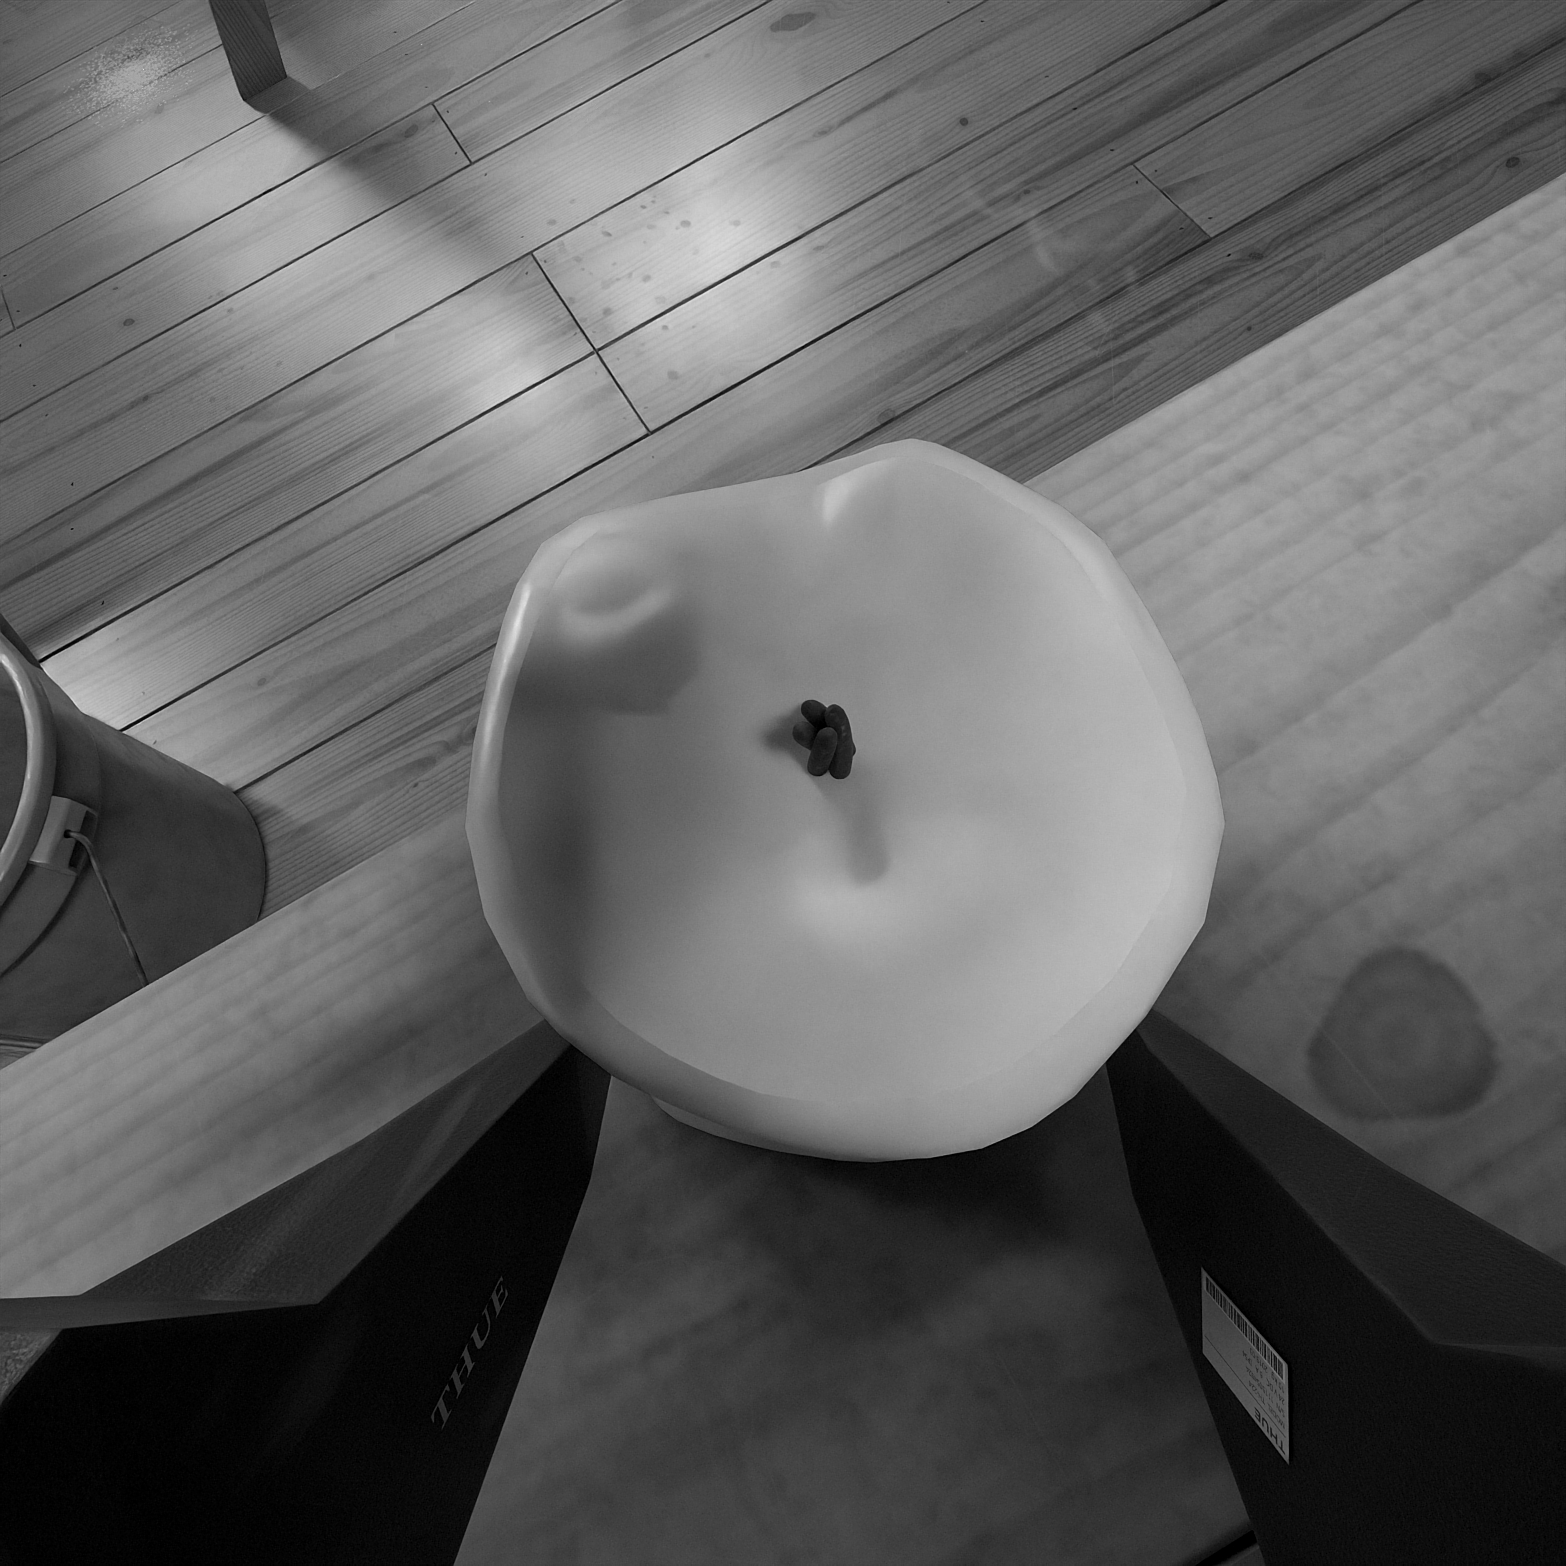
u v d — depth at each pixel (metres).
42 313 1.360
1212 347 1.066
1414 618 0.165
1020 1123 0.082
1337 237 1.087
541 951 0.096
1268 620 0.168
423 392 1.211
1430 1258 0.072
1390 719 0.160
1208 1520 0.130
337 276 1.297
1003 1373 0.139
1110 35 1.232
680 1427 0.142
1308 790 0.158
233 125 1.427
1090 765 0.090
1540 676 0.158
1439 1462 0.065
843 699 0.103
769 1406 0.142
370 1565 0.077
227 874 0.962
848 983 0.086
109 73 1.510
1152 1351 0.137
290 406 1.236
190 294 1.327
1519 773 0.154
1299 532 0.173
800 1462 0.139
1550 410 0.173
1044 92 1.217
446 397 1.203
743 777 0.101
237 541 1.179
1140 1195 0.109
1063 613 0.097
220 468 1.220
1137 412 1.054
